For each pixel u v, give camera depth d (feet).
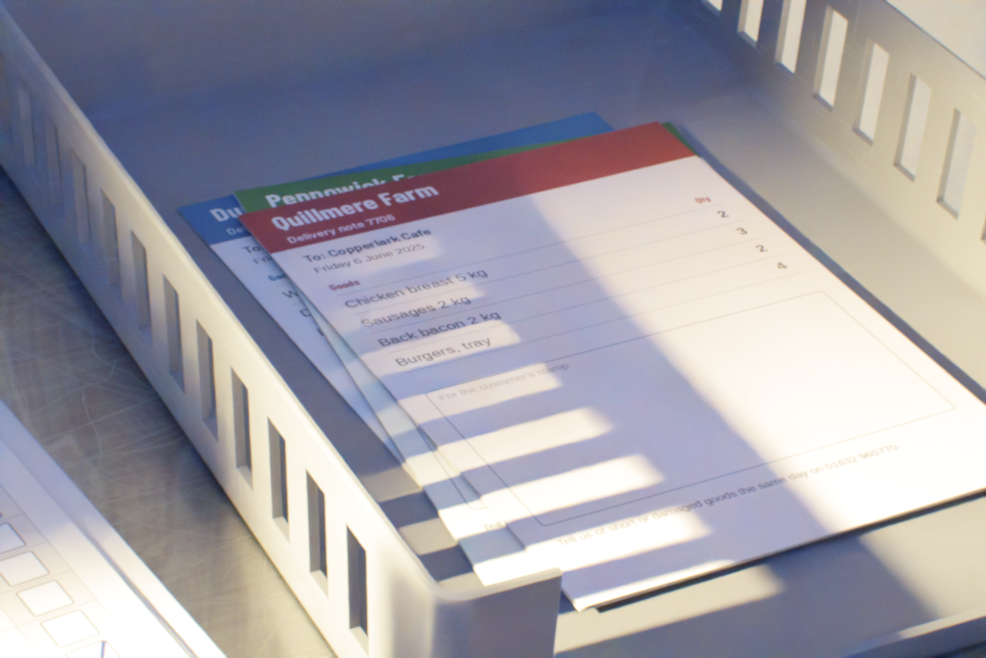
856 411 2.653
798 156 3.068
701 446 2.595
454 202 2.933
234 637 2.376
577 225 2.907
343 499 2.228
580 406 2.639
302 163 3.005
